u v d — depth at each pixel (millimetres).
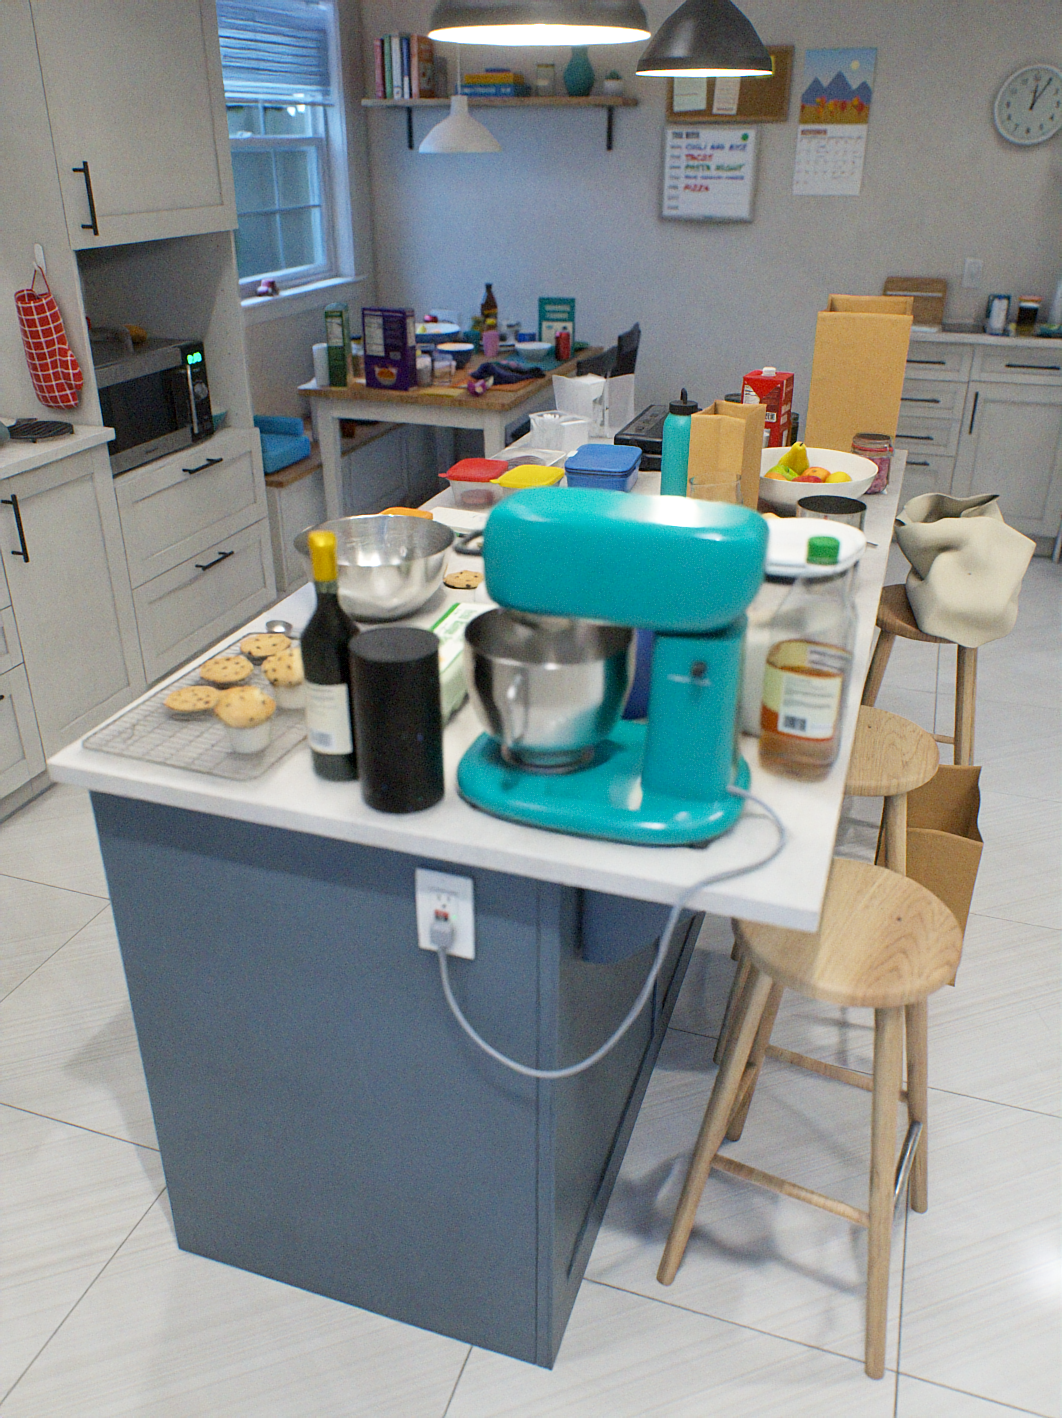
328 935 1450
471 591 1973
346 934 1439
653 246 5225
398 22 5172
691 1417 1623
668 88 4917
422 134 5345
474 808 1336
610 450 2576
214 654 1691
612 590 1207
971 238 4803
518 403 4255
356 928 1429
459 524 2284
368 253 5605
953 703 3654
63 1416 1623
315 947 1467
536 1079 1439
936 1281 1815
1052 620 4279
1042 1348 1716
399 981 1444
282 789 1378
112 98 2930
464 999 1421
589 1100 1685
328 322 4224
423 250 5575
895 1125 1550
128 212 3049
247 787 1382
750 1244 1875
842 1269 1834
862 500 2464
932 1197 1958
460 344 4761
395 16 5165
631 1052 1983
